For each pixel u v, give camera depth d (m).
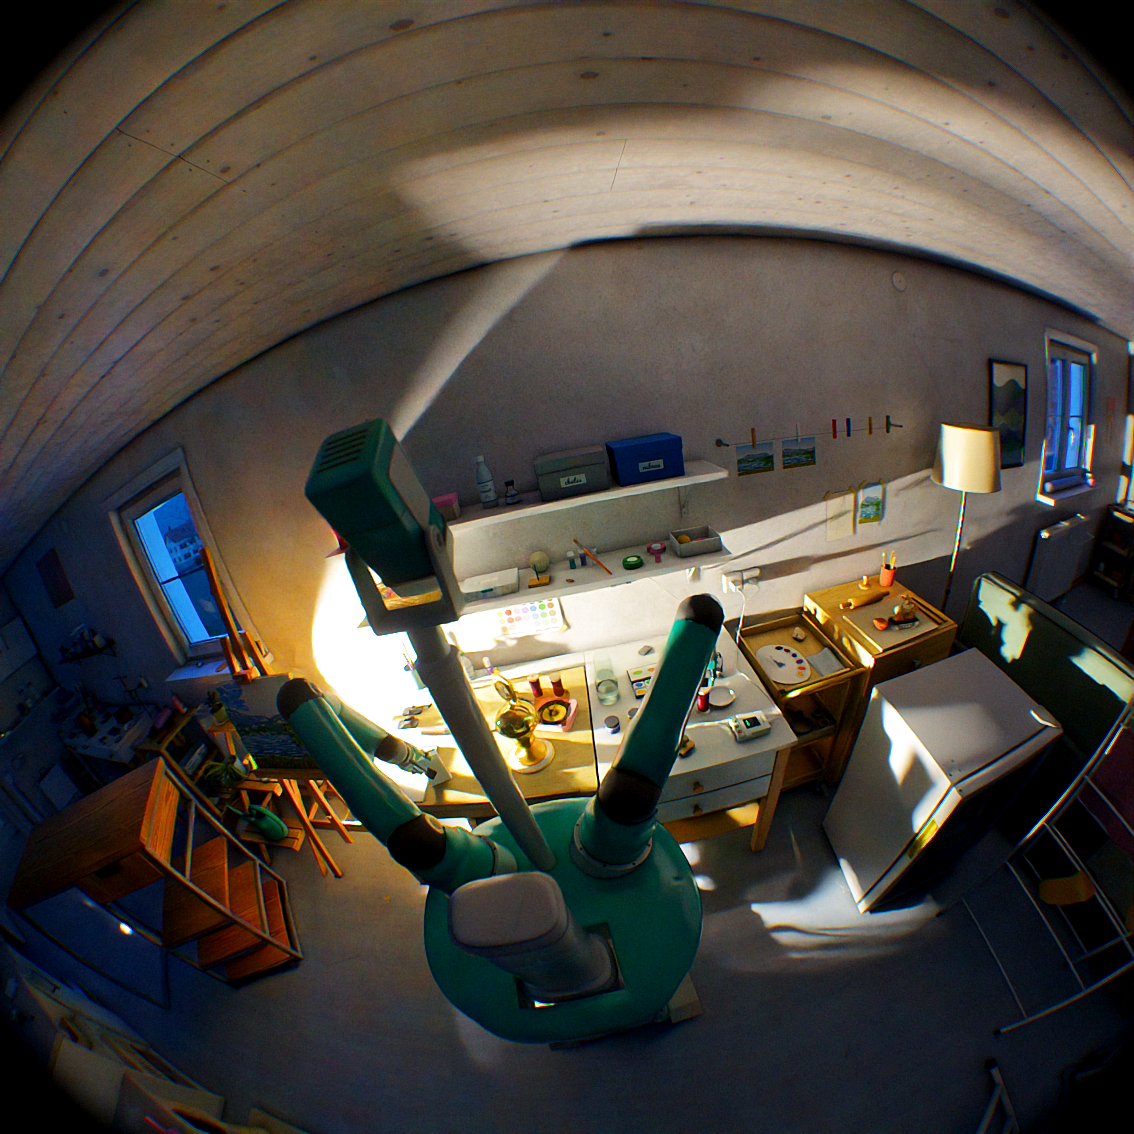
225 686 1.116
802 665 1.341
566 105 0.363
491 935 0.316
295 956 0.981
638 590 1.559
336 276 0.782
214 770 1.324
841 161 0.473
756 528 1.477
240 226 0.395
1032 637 0.871
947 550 1.576
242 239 0.433
